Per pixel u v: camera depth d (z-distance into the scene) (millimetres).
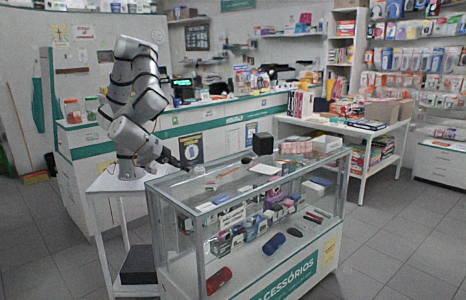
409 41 3684
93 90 4388
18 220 3069
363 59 4030
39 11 3722
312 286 2047
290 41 5139
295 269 1824
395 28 3641
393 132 4134
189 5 6936
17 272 2344
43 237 2781
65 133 2309
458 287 2107
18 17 3613
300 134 4296
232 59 6302
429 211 3046
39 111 3959
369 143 2941
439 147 3401
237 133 3465
